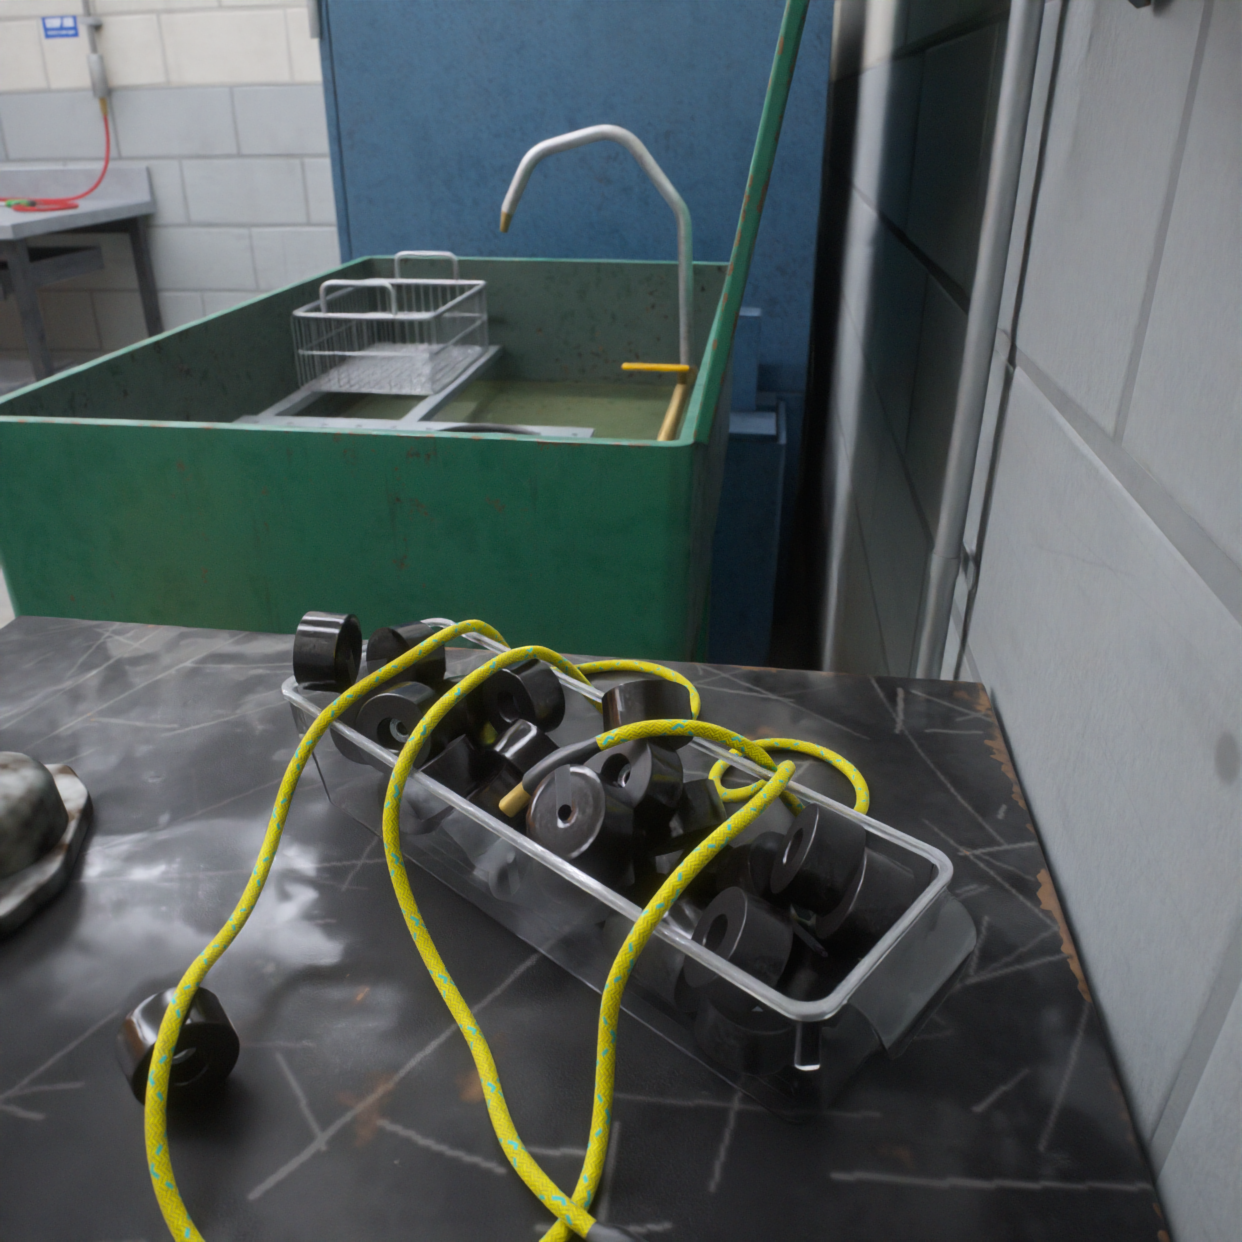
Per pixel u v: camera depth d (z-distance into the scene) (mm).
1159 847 365
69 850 464
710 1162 339
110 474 826
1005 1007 398
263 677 626
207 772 537
